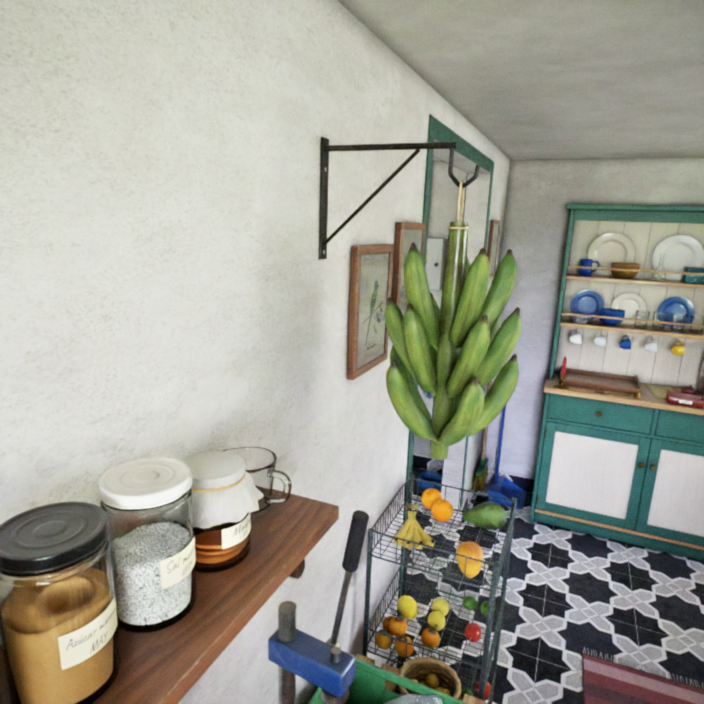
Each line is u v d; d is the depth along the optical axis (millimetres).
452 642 2351
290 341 1038
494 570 1401
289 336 1032
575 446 3132
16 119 500
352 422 1401
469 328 953
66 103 544
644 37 1176
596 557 3002
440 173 3516
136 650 550
